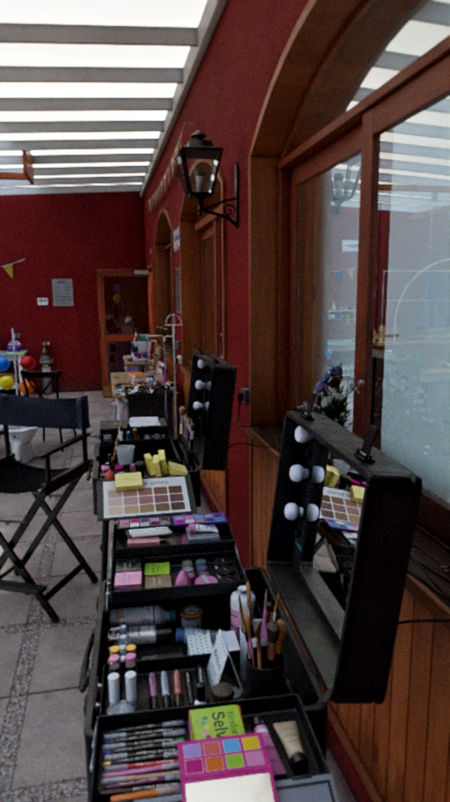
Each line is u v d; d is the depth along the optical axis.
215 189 4.943
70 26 3.731
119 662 1.110
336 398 1.950
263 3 2.561
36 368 9.961
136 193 9.790
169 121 5.546
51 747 2.191
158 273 8.041
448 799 1.364
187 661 1.186
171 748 0.946
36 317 9.813
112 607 1.592
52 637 2.892
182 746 0.886
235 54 3.099
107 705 1.088
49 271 9.726
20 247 9.568
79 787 2.014
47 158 7.112
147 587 1.491
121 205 9.775
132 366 6.993
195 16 3.742
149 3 3.535
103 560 2.470
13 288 9.658
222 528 1.828
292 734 0.951
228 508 3.857
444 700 1.361
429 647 1.416
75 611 3.129
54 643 2.842
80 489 5.082
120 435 2.962
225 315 3.622
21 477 3.220
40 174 7.784
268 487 2.798
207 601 1.633
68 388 10.131
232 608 1.452
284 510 1.584
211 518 1.781
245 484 3.337
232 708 0.978
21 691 2.503
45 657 2.733
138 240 9.931
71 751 2.171
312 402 1.467
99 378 10.210
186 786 0.818
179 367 6.071
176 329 6.172
